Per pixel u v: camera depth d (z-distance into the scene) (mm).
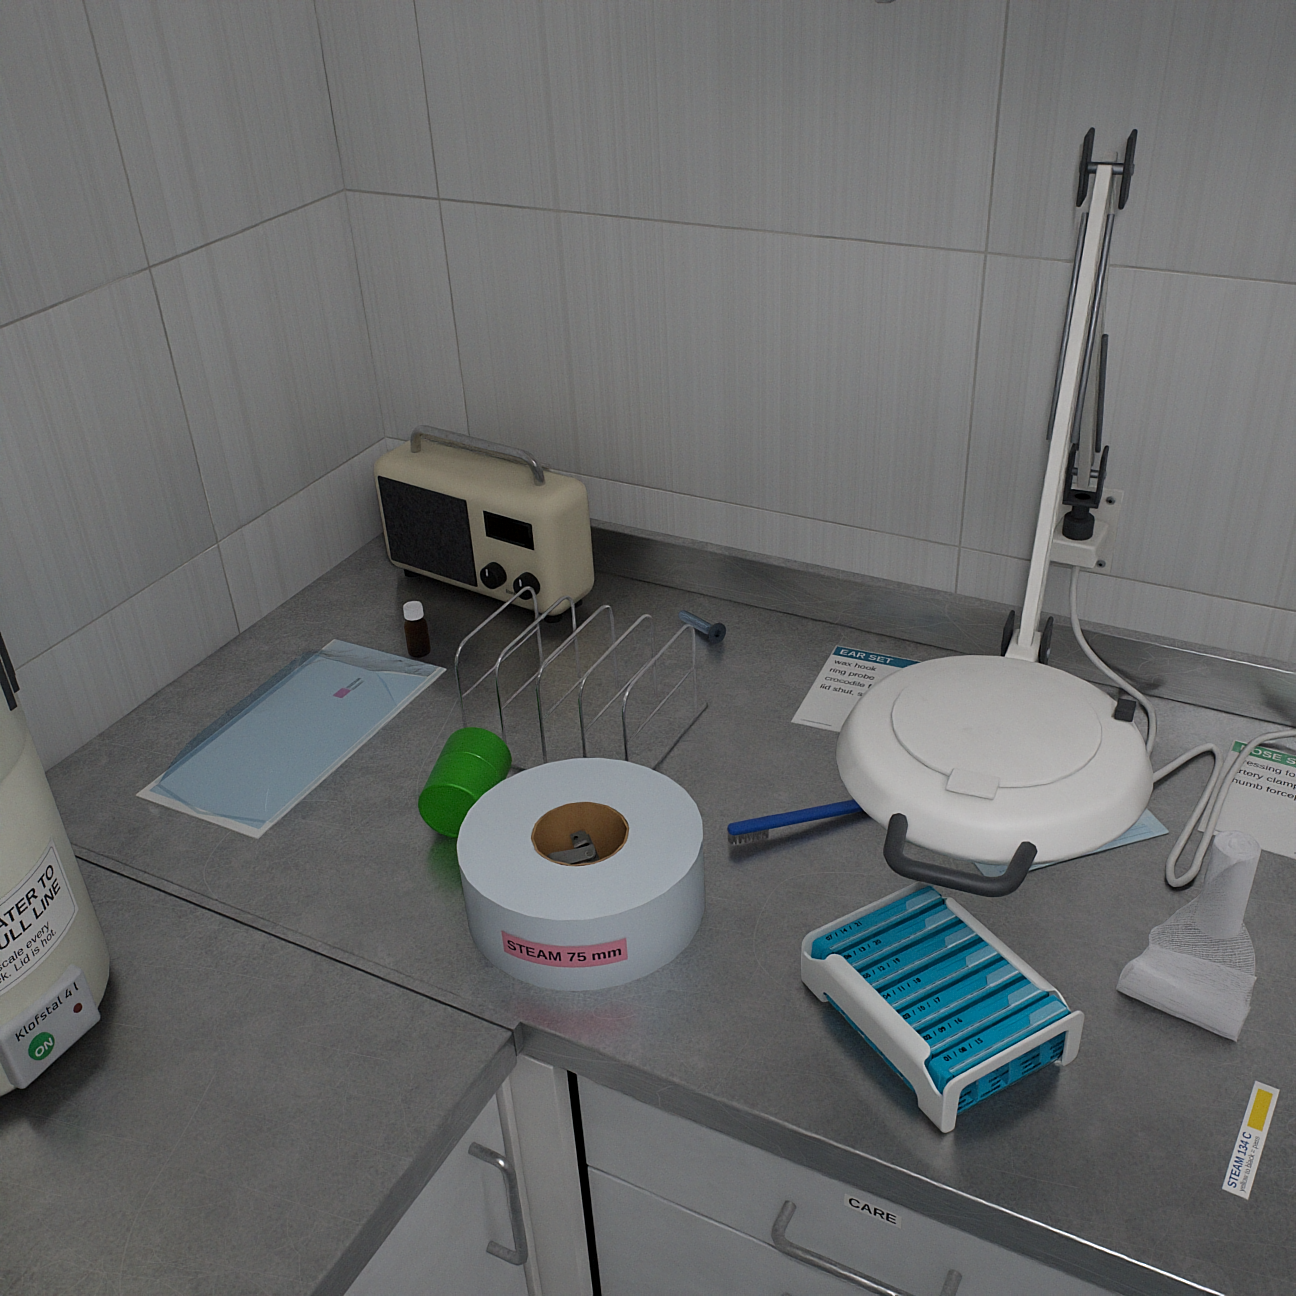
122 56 1231
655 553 1557
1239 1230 862
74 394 1266
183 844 1229
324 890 1168
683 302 1396
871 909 1049
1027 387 1269
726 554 1510
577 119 1349
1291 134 1065
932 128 1192
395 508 1550
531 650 1473
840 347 1339
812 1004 1035
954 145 1190
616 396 1495
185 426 1396
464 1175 1065
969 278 1243
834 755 1293
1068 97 1127
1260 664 1281
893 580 1446
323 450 1594
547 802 1136
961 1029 945
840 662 1423
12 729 928
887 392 1339
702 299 1384
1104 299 1056
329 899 1159
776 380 1391
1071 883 1132
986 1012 958
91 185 1232
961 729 893
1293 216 1093
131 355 1315
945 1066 919
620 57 1295
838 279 1304
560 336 1490
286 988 1075
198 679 1457
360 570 1642
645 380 1466
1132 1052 983
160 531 1398
